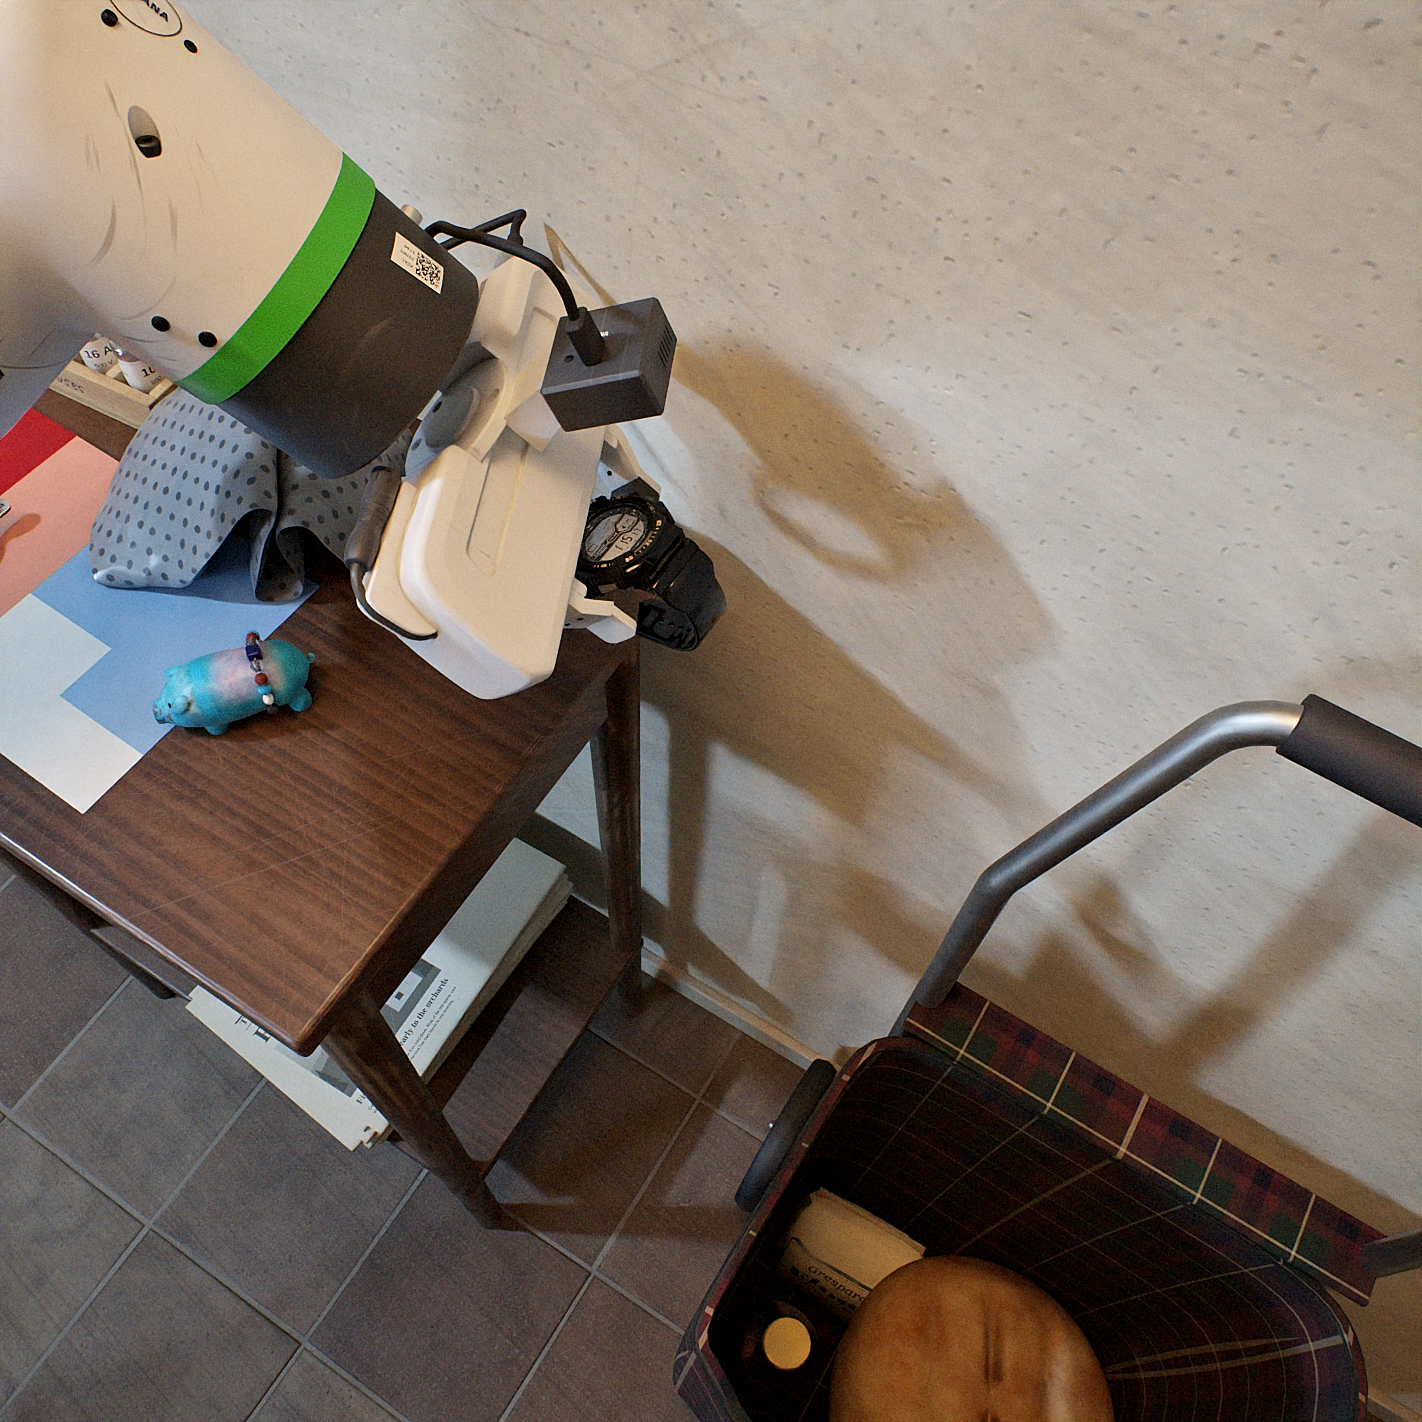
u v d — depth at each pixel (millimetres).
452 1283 1212
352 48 560
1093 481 516
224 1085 1303
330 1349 1177
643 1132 1296
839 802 854
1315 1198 681
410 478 477
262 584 658
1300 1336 709
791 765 851
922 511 587
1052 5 380
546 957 1164
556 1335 1194
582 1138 1290
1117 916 767
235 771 604
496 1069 1108
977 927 619
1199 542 509
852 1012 1154
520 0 489
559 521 505
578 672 642
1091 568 554
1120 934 781
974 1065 713
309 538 681
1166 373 457
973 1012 729
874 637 685
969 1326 881
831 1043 1256
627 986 1258
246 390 424
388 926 567
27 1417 1135
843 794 842
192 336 403
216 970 552
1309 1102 811
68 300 397
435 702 630
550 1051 1118
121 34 358
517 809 716
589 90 504
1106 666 598
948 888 862
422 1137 848
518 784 620
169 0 383
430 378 437
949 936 651
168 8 377
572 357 453
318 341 414
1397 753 446
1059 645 606
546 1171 1272
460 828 594
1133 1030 871
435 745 617
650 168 518
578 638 654
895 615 660
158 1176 1253
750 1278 1111
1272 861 641
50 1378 1153
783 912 1061
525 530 488
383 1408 1155
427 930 682
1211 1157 691
